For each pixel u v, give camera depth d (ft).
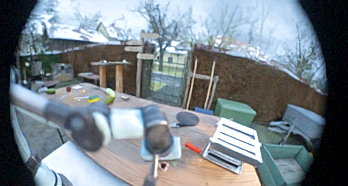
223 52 6.725
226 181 0.865
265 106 6.643
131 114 0.464
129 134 0.432
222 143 0.891
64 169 0.769
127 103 2.684
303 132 2.846
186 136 1.741
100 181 0.879
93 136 0.298
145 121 0.464
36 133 2.289
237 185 0.780
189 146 1.361
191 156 1.290
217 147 0.907
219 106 6.227
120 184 0.940
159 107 0.558
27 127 2.142
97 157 0.975
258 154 0.690
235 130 1.331
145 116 0.489
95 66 10.895
